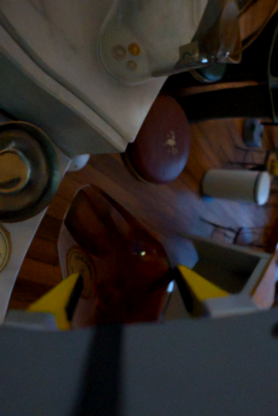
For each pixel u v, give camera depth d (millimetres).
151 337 60
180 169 872
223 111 1458
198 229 2500
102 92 252
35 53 188
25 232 372
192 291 100
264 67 1115
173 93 1811
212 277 2049
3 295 355
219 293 95
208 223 2430
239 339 57
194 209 2364
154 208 1923
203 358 52
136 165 734
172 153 810
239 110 1376
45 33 192
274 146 3785
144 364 51
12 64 184
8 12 178
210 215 2626
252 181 1996
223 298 85
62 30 201
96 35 224
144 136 707
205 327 63
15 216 316
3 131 282
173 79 1602
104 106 259
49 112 259
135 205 1761
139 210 1802
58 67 204
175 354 54
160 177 801
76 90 230
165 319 1863
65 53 205
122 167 1602
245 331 60
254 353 51
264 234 4208
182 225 2268
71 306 102
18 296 1239
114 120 273
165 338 60
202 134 2203
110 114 267
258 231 3925
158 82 309
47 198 341
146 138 712
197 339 59
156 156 757
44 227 1291
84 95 238
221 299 84
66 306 98
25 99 239
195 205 2363
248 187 2018
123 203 1672
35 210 331
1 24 180
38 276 1317
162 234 2070
